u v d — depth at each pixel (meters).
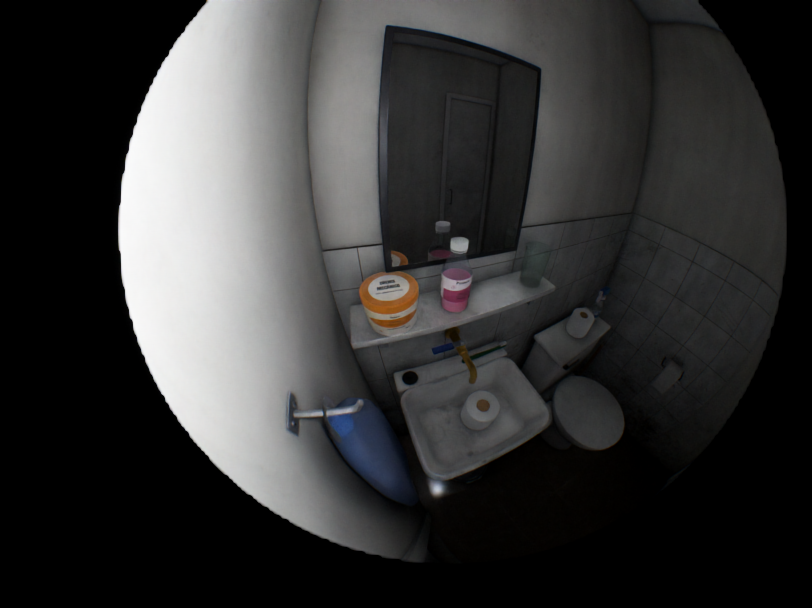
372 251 0.386
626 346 0.872
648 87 0.595
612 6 0.360
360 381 0.431
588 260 0.786
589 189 0.614
